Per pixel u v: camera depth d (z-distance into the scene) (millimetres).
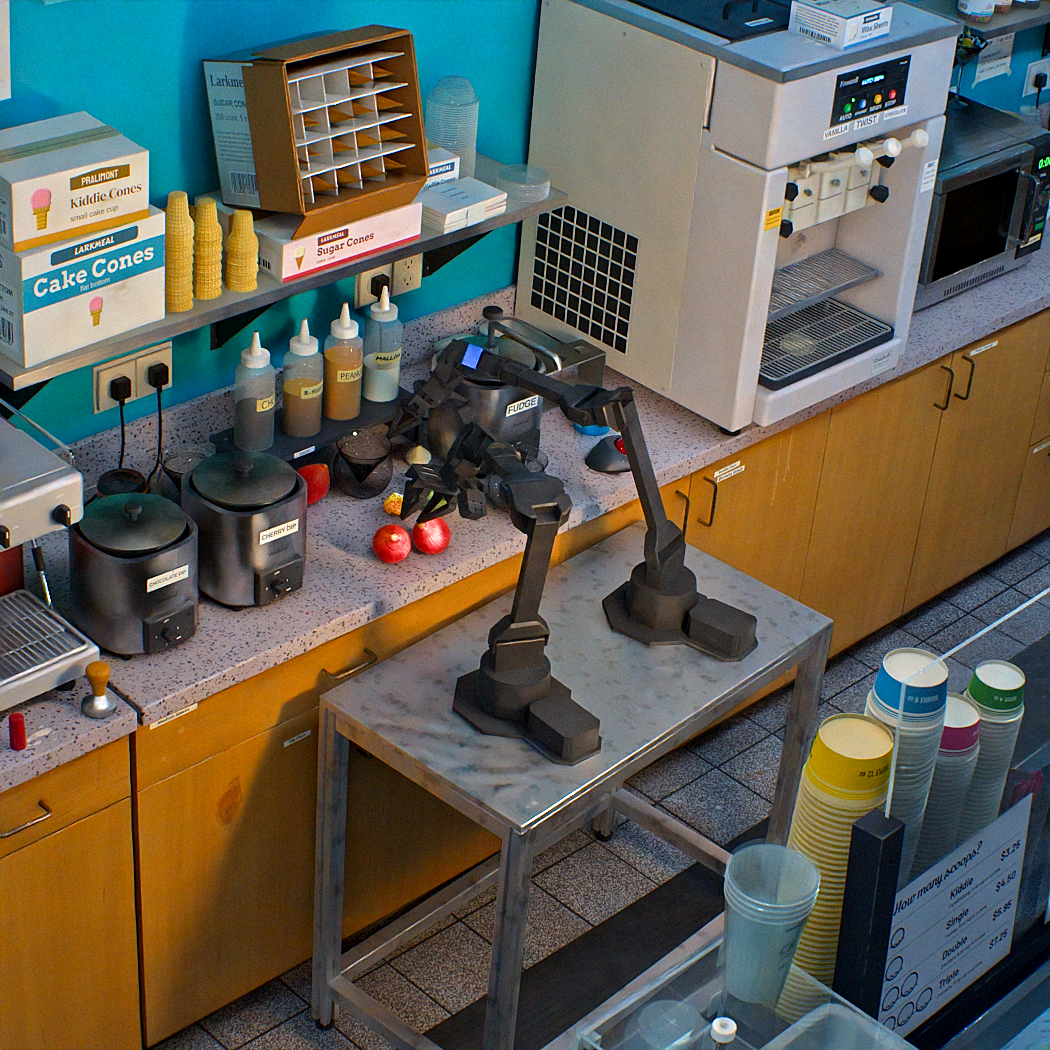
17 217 3398
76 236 3493
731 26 4197
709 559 4263
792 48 4138
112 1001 3820
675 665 3945
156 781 3659
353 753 4029
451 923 4484
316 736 3926
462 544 4033
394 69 3931
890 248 4651
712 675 3928
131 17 3710
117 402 4063
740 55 4074
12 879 3498
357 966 4162
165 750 3642
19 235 3416
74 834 3563
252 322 4251
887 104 4320
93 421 4056
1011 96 6005
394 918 4479
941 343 4943
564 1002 4305
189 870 3824
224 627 3739
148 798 3662
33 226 3426
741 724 5164
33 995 3656
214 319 3756
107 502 3645
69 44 3638
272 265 3861
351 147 3858
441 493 3917
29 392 3768
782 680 5123
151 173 3899
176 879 3808
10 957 3573
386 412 4254
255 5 3903
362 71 3904
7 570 3589
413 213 4025
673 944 4479
